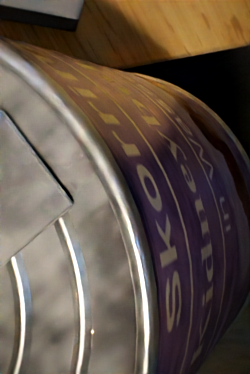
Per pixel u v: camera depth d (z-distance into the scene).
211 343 0.145
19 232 0.096
